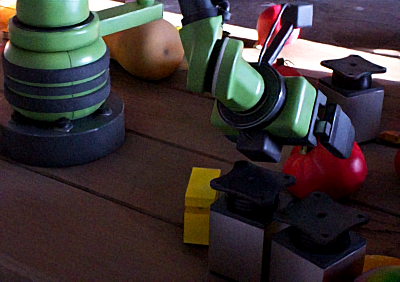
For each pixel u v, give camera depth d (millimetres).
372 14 4035
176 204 937
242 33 1477
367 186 965
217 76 693
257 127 748
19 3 997
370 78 1029
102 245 863
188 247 856
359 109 1032
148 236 877
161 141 1089
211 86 704
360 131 1048
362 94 1024
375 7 4140
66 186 980
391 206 922
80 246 862
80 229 892
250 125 746
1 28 1531
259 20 1383
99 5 1653
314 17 4011
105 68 1032
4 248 862
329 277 699
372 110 1043
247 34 1471
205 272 815
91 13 1041
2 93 1246
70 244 866
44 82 992
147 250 853
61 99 1006
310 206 727
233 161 1029
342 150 791
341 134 788
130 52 1233
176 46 1249
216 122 790
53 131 1013
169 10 4167
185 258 838
